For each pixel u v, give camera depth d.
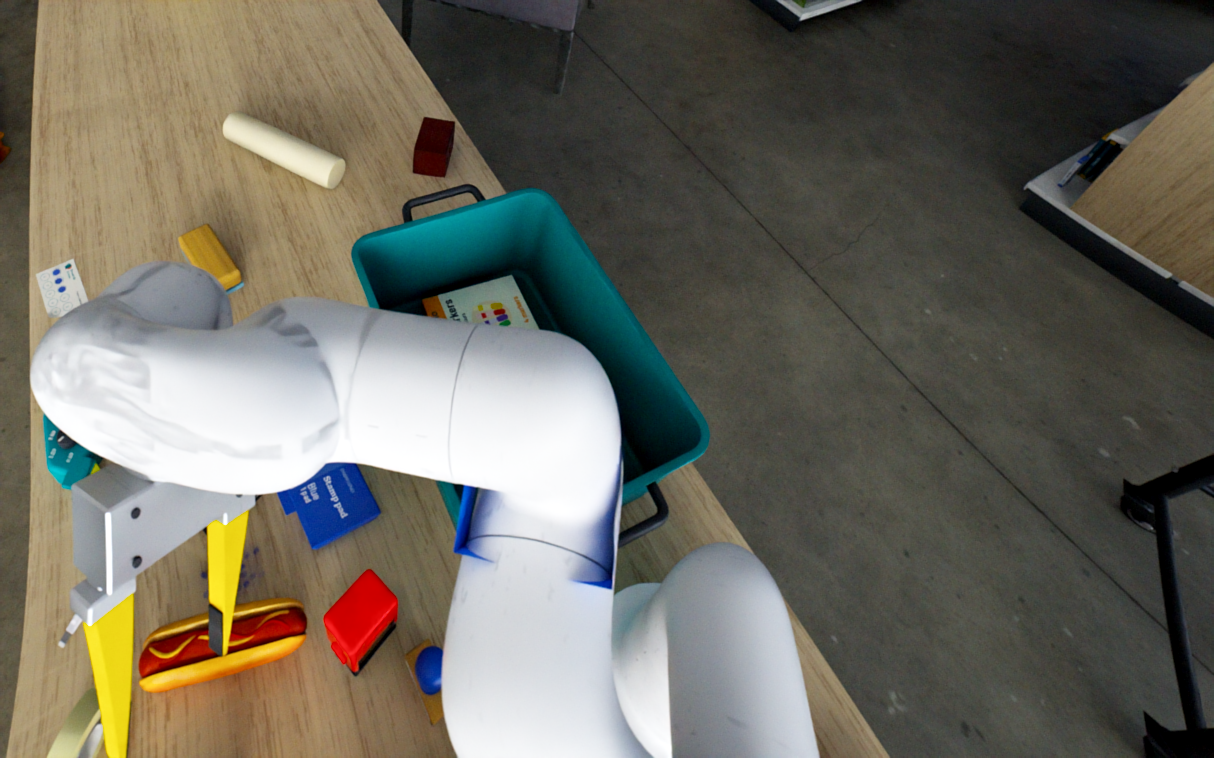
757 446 1.579
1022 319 1.863
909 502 1.462
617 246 2.120
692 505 0.672
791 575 1.345
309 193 1.038
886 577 1.345
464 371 0.308
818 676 0.557
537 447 0.283
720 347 1.819
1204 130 1.759
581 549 0.306
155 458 0.296
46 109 1.156
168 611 0.580
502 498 0.332
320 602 0.593
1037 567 1.378
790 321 1.880
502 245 0.900
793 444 1.579
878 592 1.324
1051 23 3.281
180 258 0.926
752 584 0.395
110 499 0.346
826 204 2.255
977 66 2.940
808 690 0.550
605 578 0.304
